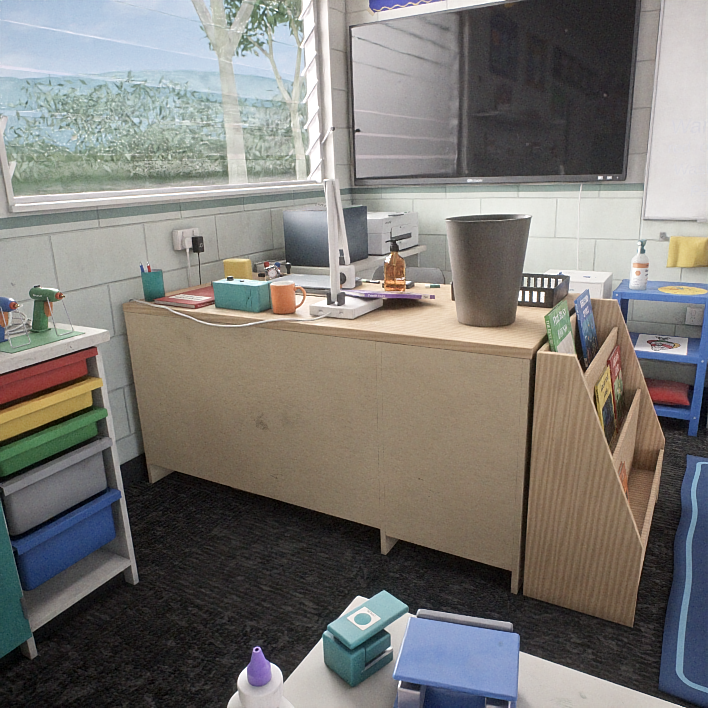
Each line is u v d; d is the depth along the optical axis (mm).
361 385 1807
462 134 3162
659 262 2938
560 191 3073
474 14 2974
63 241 2065
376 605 671
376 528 2085
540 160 3009
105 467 1740
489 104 3055
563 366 1499
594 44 2757
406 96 3253
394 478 1840
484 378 1606
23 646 1558
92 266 2175
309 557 1940
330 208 1827
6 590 1455
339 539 2030
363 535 2047
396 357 1722
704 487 2246
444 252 3468
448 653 593
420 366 1692
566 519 1605
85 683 1478
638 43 2736
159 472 2468
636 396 2028
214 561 1935
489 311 1712
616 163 2846
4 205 1876
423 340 1665
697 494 2201
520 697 607
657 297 2613
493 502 1694
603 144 2851
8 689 1465
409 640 611
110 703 1419
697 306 2908
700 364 2598
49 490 1557
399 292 2101
